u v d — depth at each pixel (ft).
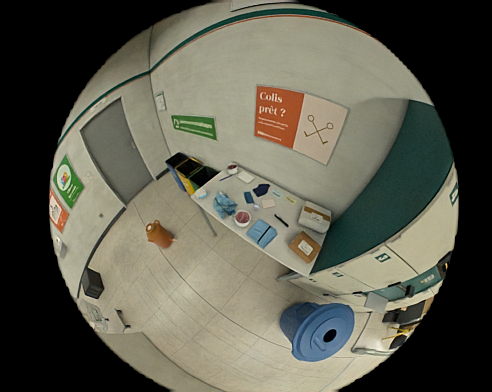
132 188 6.428
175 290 3.927
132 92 2.679
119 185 5.316
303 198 3.548
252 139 3.204
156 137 6.053
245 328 3.284
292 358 2.187
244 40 1.090
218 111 3.079
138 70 1.833
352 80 0.931
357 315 3.010
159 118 5.330
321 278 2.400
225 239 5.579
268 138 2.885
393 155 1.110
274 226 2.966
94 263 2.981
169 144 6.790
